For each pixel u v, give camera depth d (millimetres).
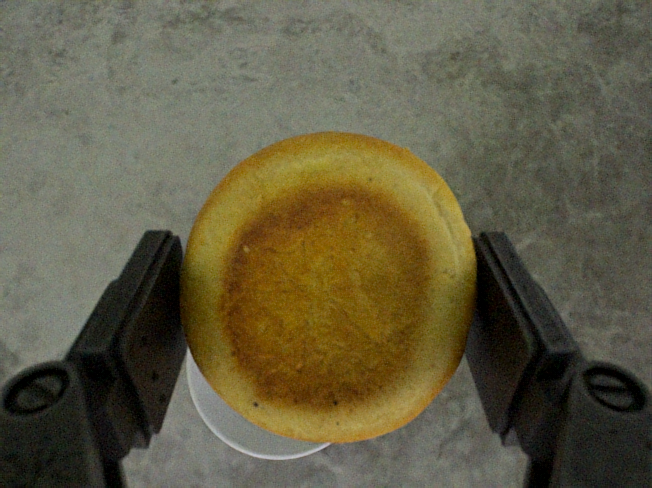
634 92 259
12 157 235
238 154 239
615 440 66
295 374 99
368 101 252
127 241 222
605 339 214
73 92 248
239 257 96
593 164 244
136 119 244
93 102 247
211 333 99
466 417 201
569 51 267
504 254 99
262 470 192
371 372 98
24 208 226
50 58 255
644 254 228
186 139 241
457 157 243
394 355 98
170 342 102
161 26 264
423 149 244
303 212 94
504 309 90
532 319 83
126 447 84
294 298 98
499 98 255
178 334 107
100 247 221
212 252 97
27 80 250
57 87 249
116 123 243
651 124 253
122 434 82
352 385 99
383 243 95
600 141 248
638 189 239
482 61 263
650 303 220
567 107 255
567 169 242
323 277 97
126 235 223
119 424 81
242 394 100
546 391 79
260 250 96
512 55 265
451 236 95
